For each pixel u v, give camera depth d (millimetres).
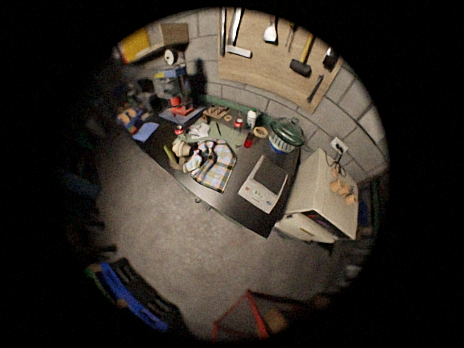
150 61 592
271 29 150
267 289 759
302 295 615
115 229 1006
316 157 492
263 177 465
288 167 559
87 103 1059
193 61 522
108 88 1423
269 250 1003
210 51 407
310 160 563
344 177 404
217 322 502
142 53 343
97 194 1195
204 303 684
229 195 494
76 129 1117
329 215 320
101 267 406
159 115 768
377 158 209
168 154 553
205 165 513
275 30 155
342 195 355
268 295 712
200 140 627
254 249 1021
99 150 1726
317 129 485
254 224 437
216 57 440
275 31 160
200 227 1138
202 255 994
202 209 1228
